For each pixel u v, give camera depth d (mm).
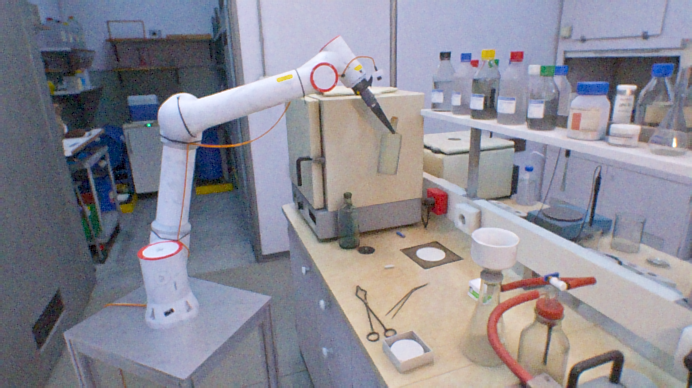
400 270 1228
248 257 3093
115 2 4342
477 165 1293
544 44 3304
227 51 2891
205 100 1031
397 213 1495
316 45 2698
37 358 1855
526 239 1091
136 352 1032
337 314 1187
